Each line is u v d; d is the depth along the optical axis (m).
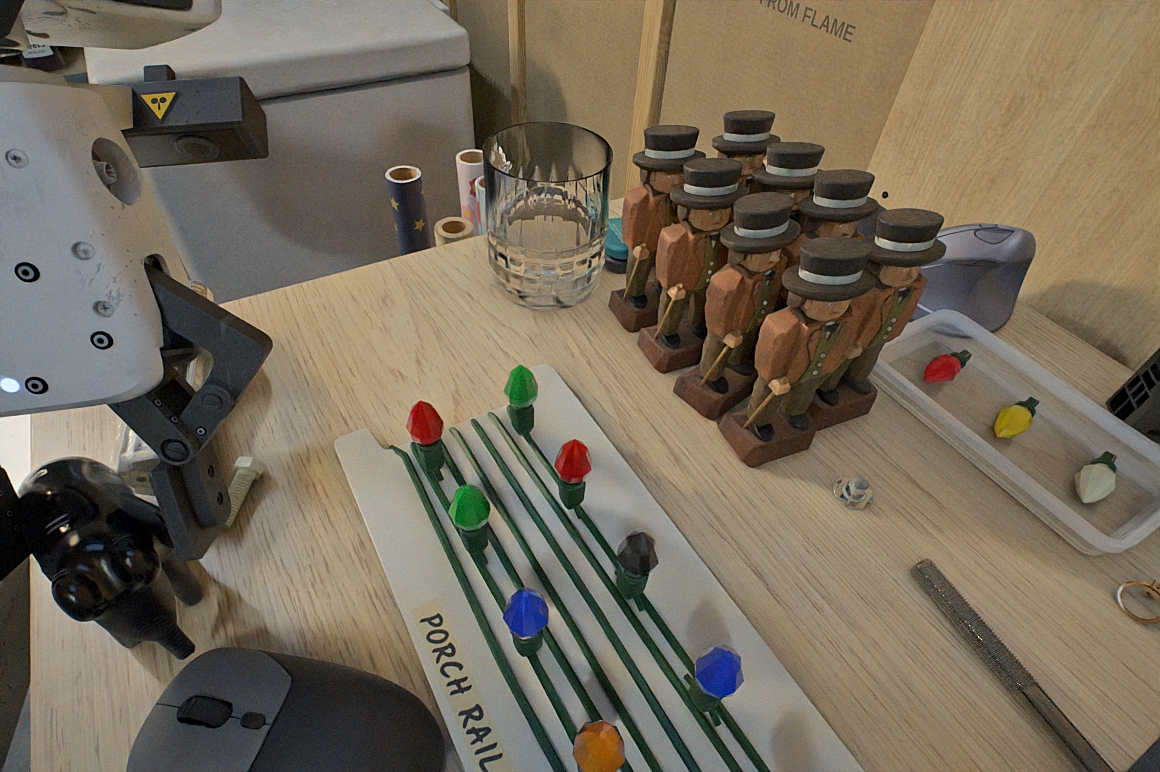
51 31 0.222
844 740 0.270
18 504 0.247
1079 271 0.464
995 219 0.503
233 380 0.226
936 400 0.414
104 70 0.783
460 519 0.275
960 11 0.473
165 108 0.284
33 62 1.698
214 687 0.243
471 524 0.276
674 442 0.379
